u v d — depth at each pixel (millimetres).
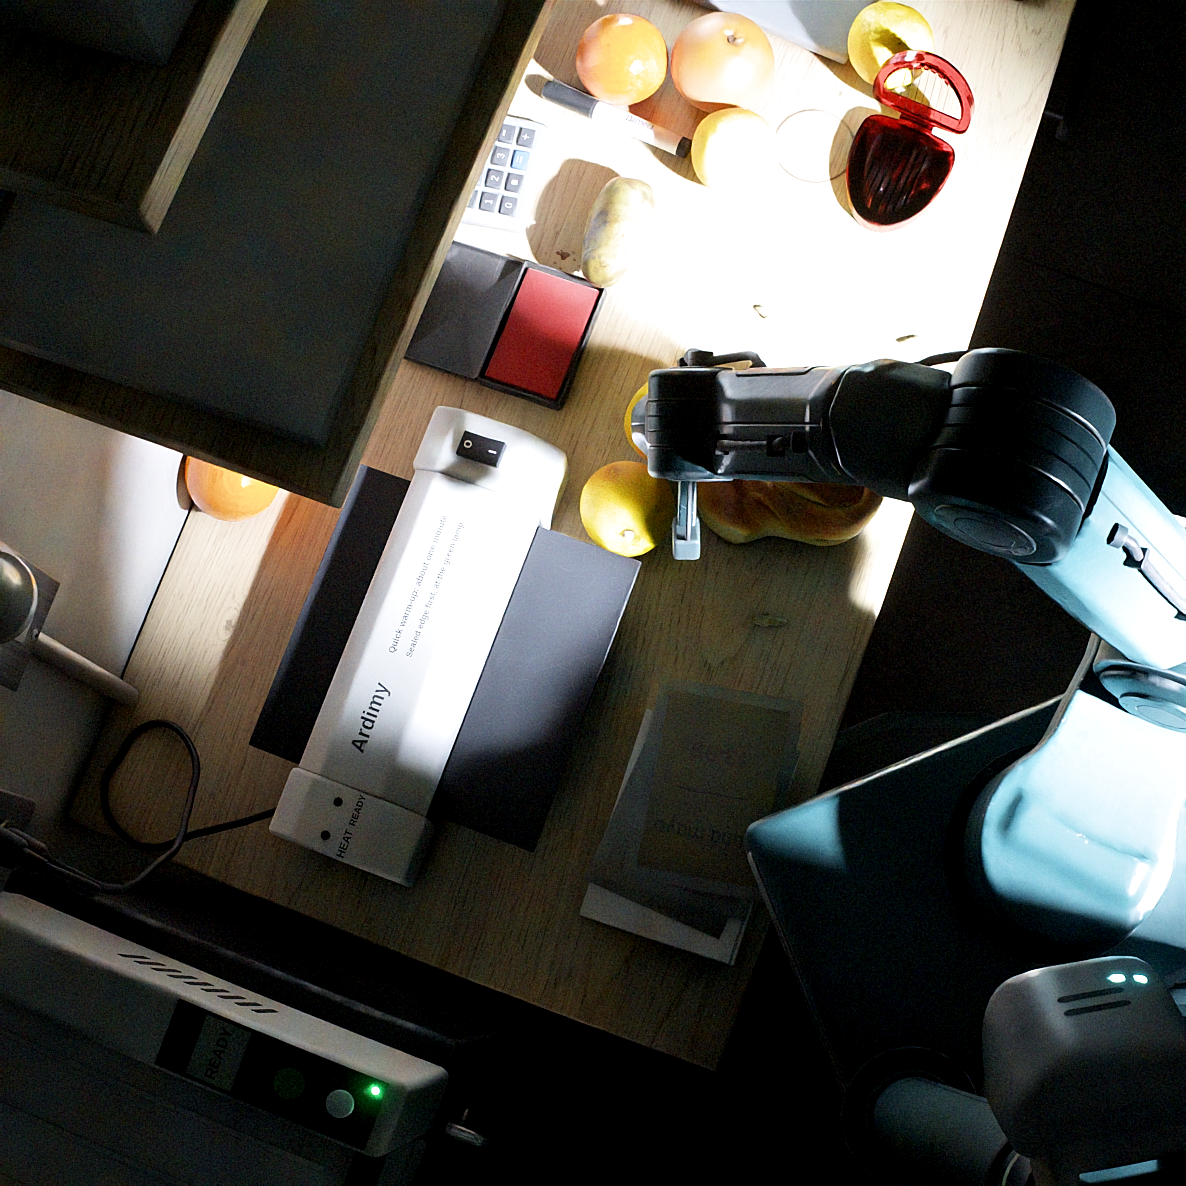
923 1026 1144
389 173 955
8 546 1154
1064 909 1083
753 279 1486
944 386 921
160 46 587
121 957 1131
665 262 1492
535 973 1375
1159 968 1146
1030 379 888
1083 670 1118
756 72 1458
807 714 1409
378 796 1325
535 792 1364
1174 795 1093
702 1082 2068
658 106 1523
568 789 1404
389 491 1417
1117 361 2233
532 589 1397
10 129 596
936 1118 874
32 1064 1097
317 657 1392
